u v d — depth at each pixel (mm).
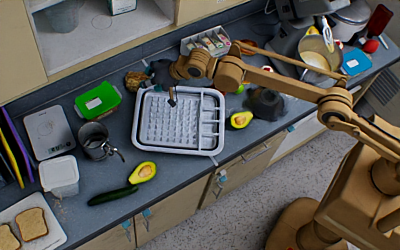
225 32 1873
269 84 1227
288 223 2253
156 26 1222
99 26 1196
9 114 1605
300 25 1761
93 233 1464
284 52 1899
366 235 1481
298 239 2187
